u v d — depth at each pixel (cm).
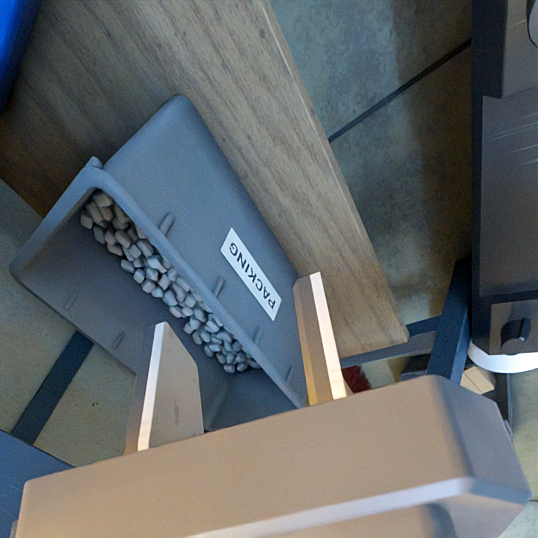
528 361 67.8
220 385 85.5
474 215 50.5
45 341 76.3
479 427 6.8
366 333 72.5
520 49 34.7
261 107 45.3
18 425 73.3
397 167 62.7
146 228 41.1
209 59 42.7
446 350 65.2
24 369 73.9
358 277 62.1
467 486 6.0
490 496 6.4
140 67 45.2
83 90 49.2
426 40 49.1
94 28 43.2
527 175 44.4
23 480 14.8
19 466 14.7
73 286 61.1
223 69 43.1
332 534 6.3
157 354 10.7
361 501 6.1
